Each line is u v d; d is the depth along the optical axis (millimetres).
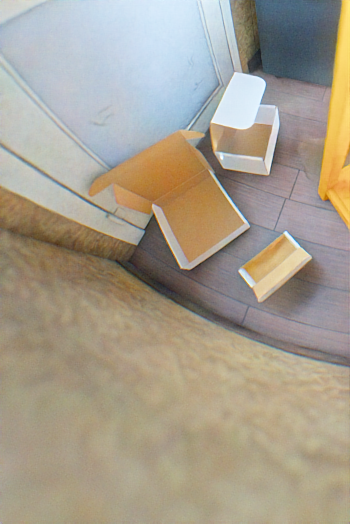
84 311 170
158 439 69
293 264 512
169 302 379
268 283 471
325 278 544
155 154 489
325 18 875
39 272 176
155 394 110
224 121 625
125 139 516
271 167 830
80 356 105
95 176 404
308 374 258
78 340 121
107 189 439
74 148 349
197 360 200
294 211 707
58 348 97
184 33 698
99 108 426
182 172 635
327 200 740
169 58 653
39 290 147
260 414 133
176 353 195
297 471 75
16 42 223
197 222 635
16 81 228
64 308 150
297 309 470
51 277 186
